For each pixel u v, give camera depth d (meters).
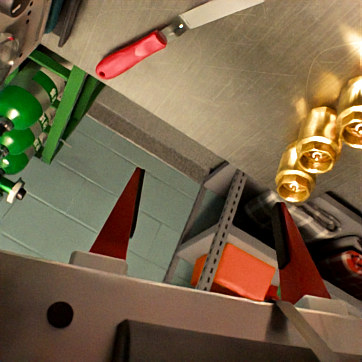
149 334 0.077
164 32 0.417
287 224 0.166
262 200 1.897
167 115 0.533
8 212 1.558
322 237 1.873
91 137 1.877
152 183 1.924
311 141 0.405
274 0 0.357
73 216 1.677
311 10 0.352
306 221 1.843
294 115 0.458
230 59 0.427
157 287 0.101
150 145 2.004
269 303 0.108
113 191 1.811
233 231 1.500
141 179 0.162
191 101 0.497
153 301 0.098
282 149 0.509
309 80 0.413
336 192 1.890
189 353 0.074
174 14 0.406
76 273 0.097
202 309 0.100
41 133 1.183
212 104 0.489
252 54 0.413
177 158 2.048
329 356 0.083
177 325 0.095
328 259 1.942
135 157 1.942
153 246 1.789
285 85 0.429
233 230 1.502
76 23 0.458
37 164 1.697
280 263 0.158
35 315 0.087
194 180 2.041
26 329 0.084
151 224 1.830
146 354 0.070
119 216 0.142
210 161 2.037
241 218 2.084
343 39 0.363
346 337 0.106
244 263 1.549
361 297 2.034
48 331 0.085
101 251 0.128
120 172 1.869
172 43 0.436
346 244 1.935
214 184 2.010
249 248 1.527
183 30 0.413
